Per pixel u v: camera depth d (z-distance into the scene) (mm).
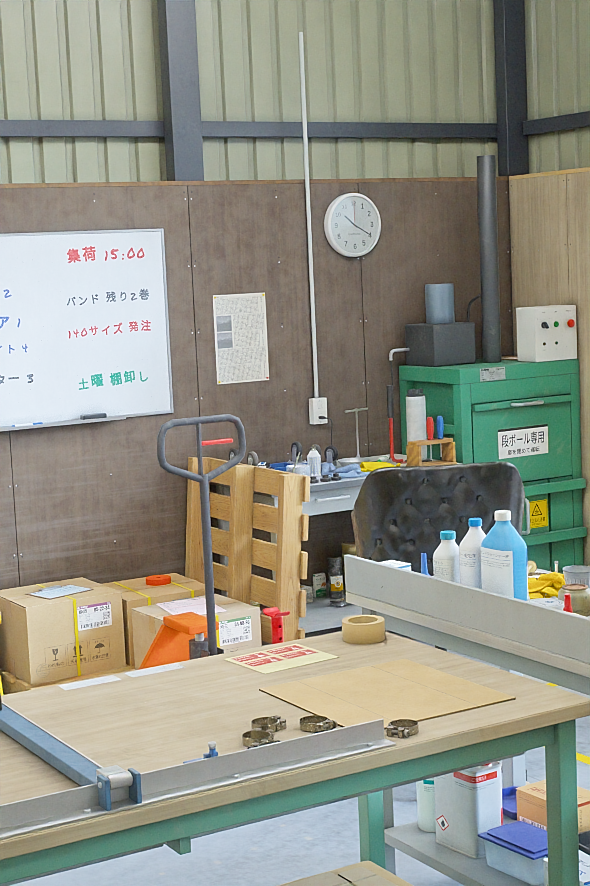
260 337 7122
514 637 3598
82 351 6666
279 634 5503
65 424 6582
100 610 6318
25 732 3110
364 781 3038
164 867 4529
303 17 7290
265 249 7100
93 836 2699
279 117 7272
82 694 3499
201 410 6997
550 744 3278
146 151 6920
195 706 3363
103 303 6698
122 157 6863
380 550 5001
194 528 6921
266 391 7162
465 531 4957
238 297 7047
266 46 7188
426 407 7426
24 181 6640
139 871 4507
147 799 2773
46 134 6622
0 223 6445
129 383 6791
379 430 7503
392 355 7507
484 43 7828
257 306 7101
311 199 7204
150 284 6805
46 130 6620
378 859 4007
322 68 7351
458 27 7747
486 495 4948
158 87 6944
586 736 5566
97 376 6710
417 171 7676
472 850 4029
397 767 3077
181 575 6847
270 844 4670
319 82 7348
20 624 6223
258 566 7215
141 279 6781
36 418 6582
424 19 7625
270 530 6469
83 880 4460
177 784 2832
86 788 2739
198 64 7017
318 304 7269
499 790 4048
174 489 6959
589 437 7443
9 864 2668
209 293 6971
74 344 6644
